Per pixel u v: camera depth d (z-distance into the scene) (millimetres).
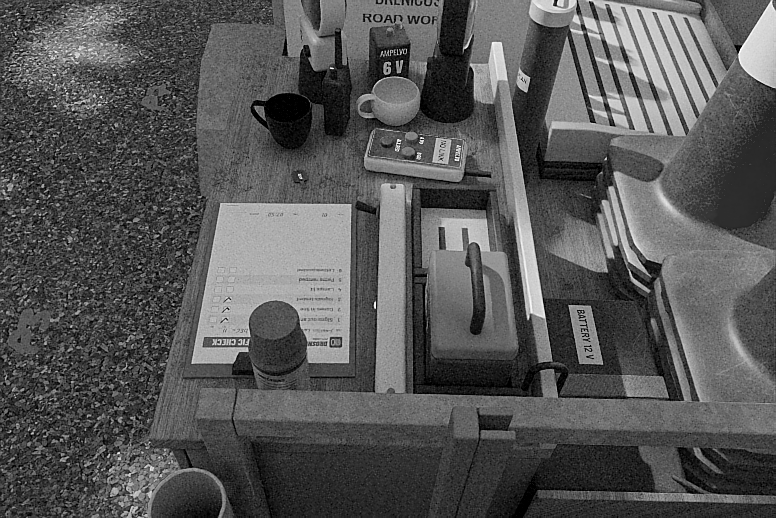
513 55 1716
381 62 1286
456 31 1099
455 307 830
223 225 1088
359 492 994
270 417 738
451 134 1255
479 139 1249
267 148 1213
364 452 889
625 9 2176
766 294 1115
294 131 1157
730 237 1451
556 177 1805
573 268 1625
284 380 778
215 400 749
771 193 1410
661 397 1119
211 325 969
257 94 1308
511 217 1107
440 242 1060
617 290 1546
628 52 2022
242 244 1065
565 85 1860
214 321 973
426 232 1073
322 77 1256
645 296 1493
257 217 1101
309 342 957
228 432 759
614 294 1581
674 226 1469
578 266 1629
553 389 874
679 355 1213
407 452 888
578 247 1667
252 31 1935
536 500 926
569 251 1658
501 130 1222
